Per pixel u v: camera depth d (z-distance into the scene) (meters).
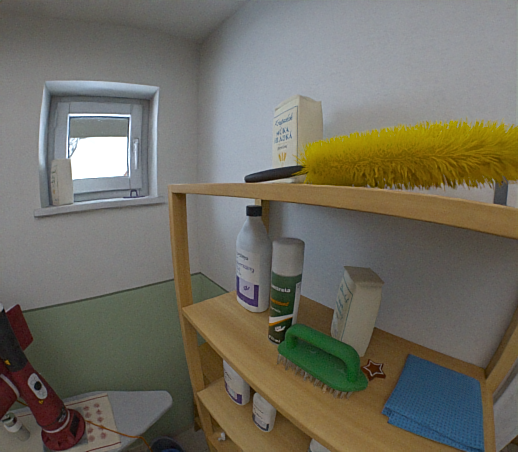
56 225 0.634
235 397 0.541
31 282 0.580
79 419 0.528
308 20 0.407
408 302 0.356
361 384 0.237
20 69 0.392
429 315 0.319
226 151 0.781
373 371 0.283
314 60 0.433
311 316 0.476
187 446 1.088
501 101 0.164
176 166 0.921
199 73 0.879
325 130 0.458
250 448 0.400
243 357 0.352
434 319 0.310
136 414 0.657
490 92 0.174
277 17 0.478
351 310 0.312
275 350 0.369
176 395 1.123
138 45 0.662
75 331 0.717
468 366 0.231
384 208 0.131
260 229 0.469
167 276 0.988
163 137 0.853
